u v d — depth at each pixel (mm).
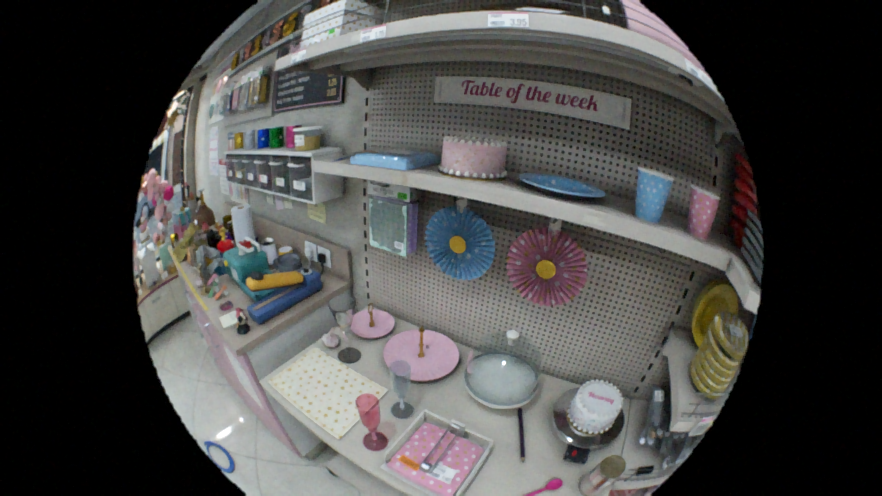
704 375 397
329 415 679
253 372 875
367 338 991
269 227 1480
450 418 725
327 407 703
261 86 1111
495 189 554
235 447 1092
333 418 673
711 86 187
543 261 708
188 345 1706
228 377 1341
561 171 678
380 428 674
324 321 1186
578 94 587
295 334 1049
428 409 748
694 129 466
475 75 688
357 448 605
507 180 629
